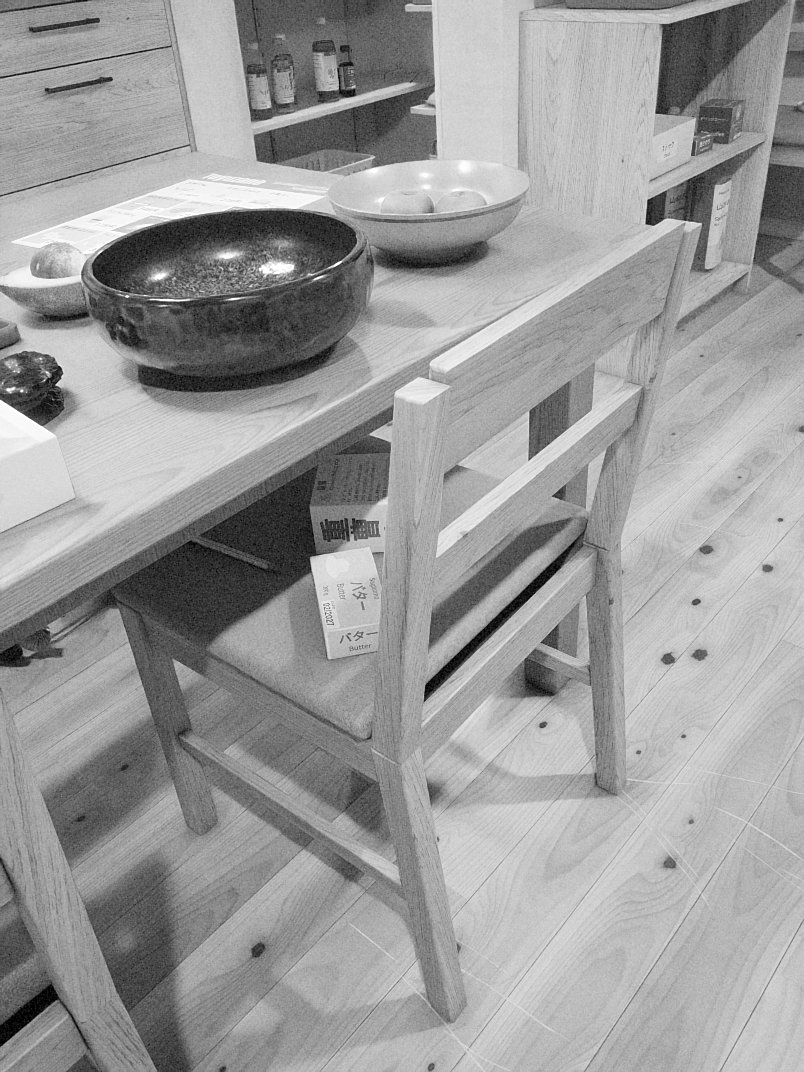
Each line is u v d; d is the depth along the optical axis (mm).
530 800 1254
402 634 704
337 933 1111
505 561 990
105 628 1615
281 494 1131
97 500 630
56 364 745
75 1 2457
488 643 932
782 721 1342
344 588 911
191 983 1071
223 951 1101
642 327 877
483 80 2088
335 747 879
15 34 2352
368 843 1214
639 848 1182
